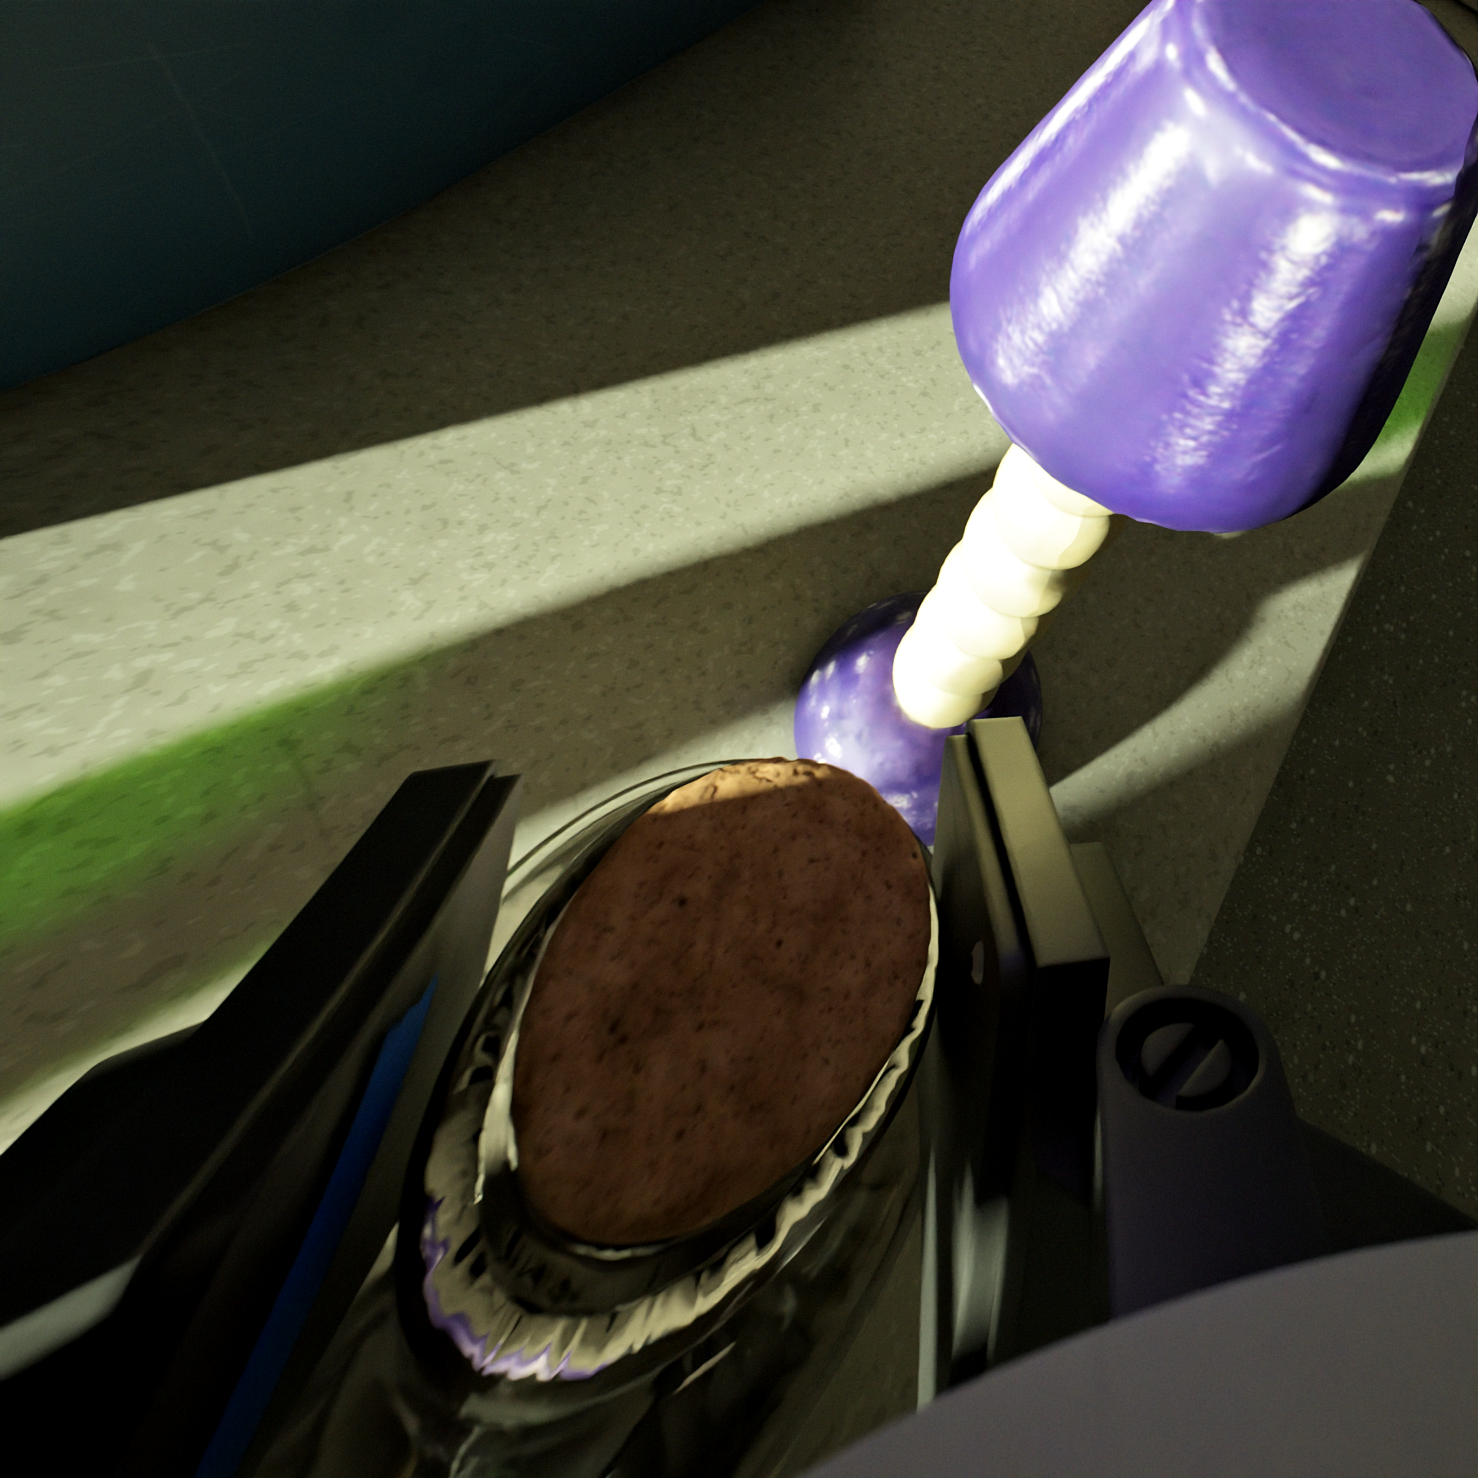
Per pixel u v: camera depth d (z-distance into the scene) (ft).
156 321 0.653
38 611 0.602
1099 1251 0.225
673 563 0.692
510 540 0.668
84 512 0.626
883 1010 0.300
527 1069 0.277
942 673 0.571
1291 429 0.324
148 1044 0.298
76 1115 0.285
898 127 0.963
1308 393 0.316
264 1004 0.261
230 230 0.647
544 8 0.734
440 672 0.622
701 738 0.643
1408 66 0.313
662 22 0.851
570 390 0.731
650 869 0.300
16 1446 0.223
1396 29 0.321
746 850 0.309
